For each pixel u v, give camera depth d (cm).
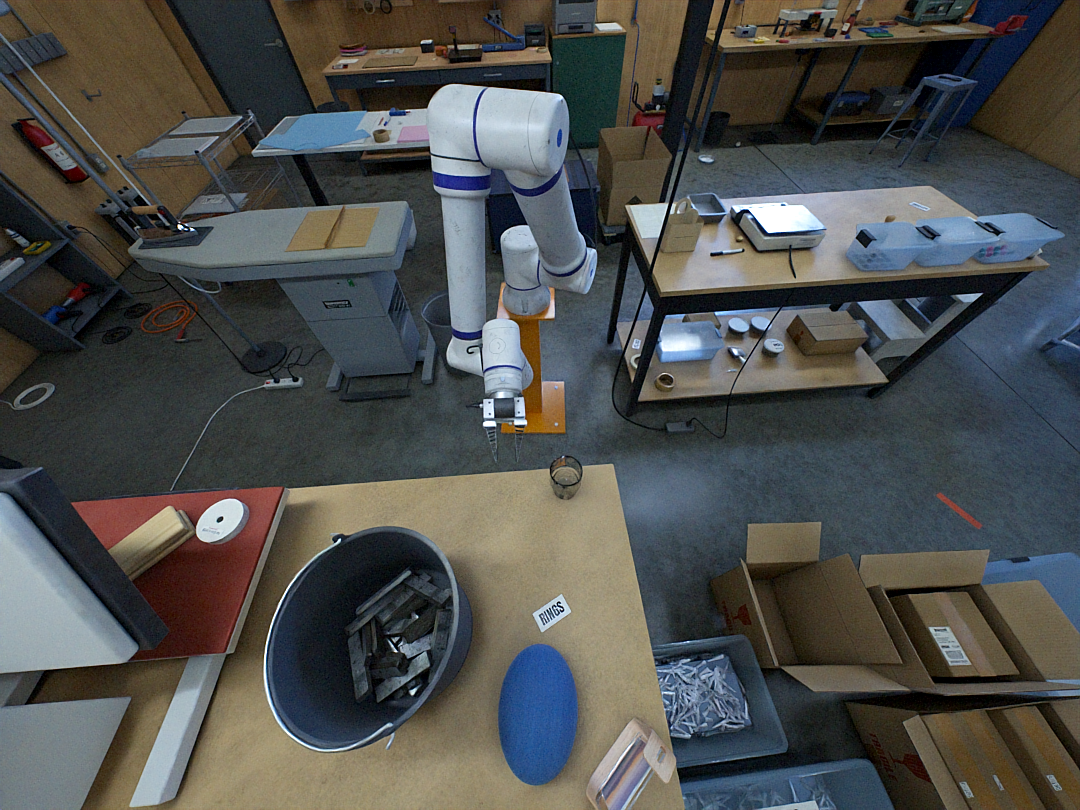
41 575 43.3
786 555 128.7
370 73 338.3
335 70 336.7
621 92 427.9
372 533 66.1
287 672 57.2
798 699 134.8
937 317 220.0
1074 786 98.7
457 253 88.0
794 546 128.2
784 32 359.4
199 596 70.1
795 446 195.7
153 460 202.0
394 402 220.8
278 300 281.9
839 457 191.2
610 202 288.3
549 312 147.0
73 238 274.2
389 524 93.1
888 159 394.7
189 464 199.9
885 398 212.2
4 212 232.8
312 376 235.0
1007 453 189.8
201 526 76.2
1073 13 353.2
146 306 282.2
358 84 343.8
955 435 196.8
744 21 386.5
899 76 434.3
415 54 363.9
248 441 207.5
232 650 66.7
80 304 266.9
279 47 379.9
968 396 211.4
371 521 93.6
